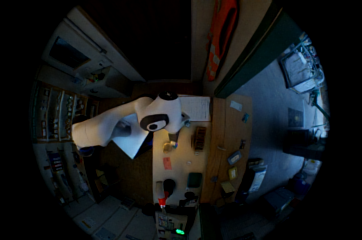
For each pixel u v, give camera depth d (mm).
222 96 717
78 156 1098
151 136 1443
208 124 794
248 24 163
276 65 1620
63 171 612
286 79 1538
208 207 591
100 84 1107
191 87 1783
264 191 1295
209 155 726
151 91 1851
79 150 256
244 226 632
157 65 1351
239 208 1177
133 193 1661
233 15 198
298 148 811
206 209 565
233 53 356
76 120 269
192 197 652
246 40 219
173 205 728
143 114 321
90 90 1196
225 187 591
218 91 664
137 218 1113
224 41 375
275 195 922
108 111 322
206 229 308
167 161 792
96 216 580
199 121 801
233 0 111
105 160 1812
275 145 1450
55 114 750
